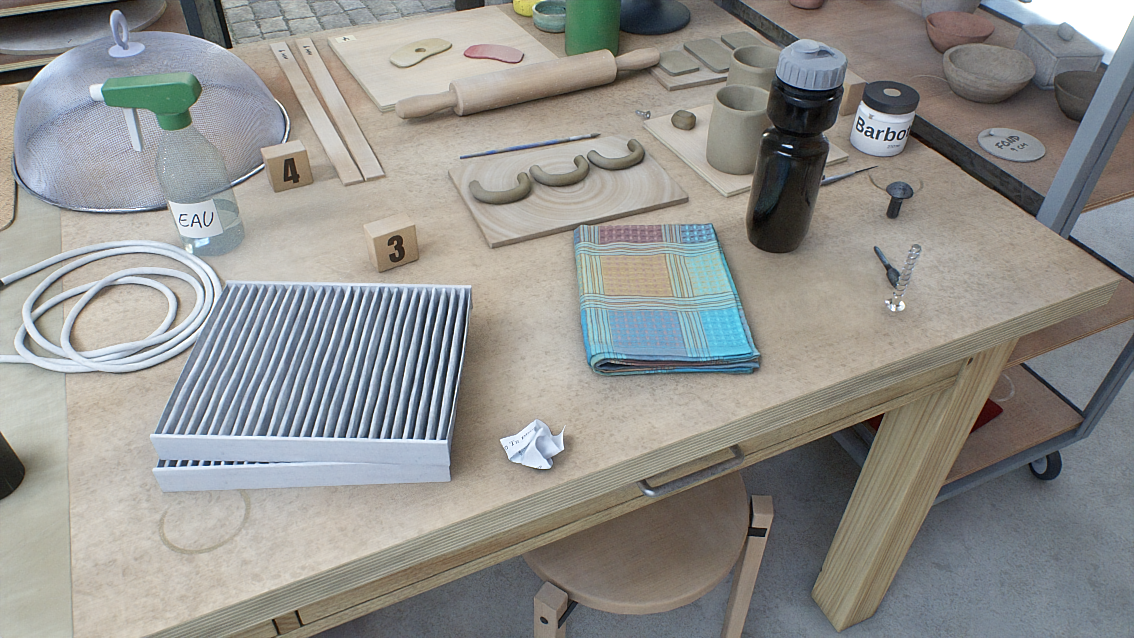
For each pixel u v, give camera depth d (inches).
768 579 60.13
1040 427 62.45
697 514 42.59
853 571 53.29
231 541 26.63
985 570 60.90
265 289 32.66
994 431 62.10
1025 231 39.64
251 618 25.88
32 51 85.24
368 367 29.53
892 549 51.25
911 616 58.16
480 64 50.89
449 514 27.49
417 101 45.33
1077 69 51.34
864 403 37.98
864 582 52.88
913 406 43.84
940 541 62.66
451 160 43.63
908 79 53.06
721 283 35.40
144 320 34.24
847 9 61.28
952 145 47.31
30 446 29.31
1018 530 63.46
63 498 27.72
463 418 30.57
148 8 93.19
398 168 42.99
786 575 60.39
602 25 50.65
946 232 39.50
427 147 44.56
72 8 94.47
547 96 48.49
